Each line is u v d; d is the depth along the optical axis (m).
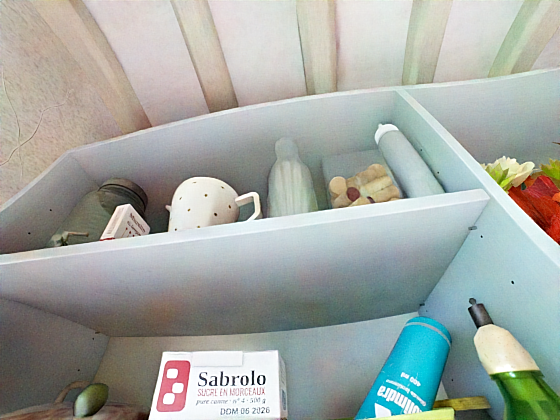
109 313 0.439
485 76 0.803
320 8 0.595
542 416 0.163
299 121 0.514
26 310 0.398
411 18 0.664
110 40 0.671
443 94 0.472
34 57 0.541
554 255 0.193
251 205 0.687
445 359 0.239
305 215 0.276
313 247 0.297
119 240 0.293
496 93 0.470
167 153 0.548
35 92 0.530
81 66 0.655
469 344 0.318
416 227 0.282
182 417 0.187
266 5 0.640
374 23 0.683
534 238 0.206
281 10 0.652
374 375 0.442
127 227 0.376
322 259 0.318
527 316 0.220
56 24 0.586
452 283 0.356
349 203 0.360
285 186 0.644
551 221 0.291
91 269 0.317
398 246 0.308
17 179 0.472
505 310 0.247
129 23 0.645
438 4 0.595
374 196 0.335
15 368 0.379
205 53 0.663
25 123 0.501
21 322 0.390
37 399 0.401
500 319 0.255
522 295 0.223
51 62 0.576
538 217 0.332
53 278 0.333
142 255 0.295
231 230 0.277
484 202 0.256
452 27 0.691
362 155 0.584
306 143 0.554
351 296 0.410
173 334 0.534
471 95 0.473
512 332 0.240
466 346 0.326
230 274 0.335
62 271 0.319
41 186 0.449
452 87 0.460
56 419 0.233
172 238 0.282
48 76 0.564
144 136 0.511
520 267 0.222
